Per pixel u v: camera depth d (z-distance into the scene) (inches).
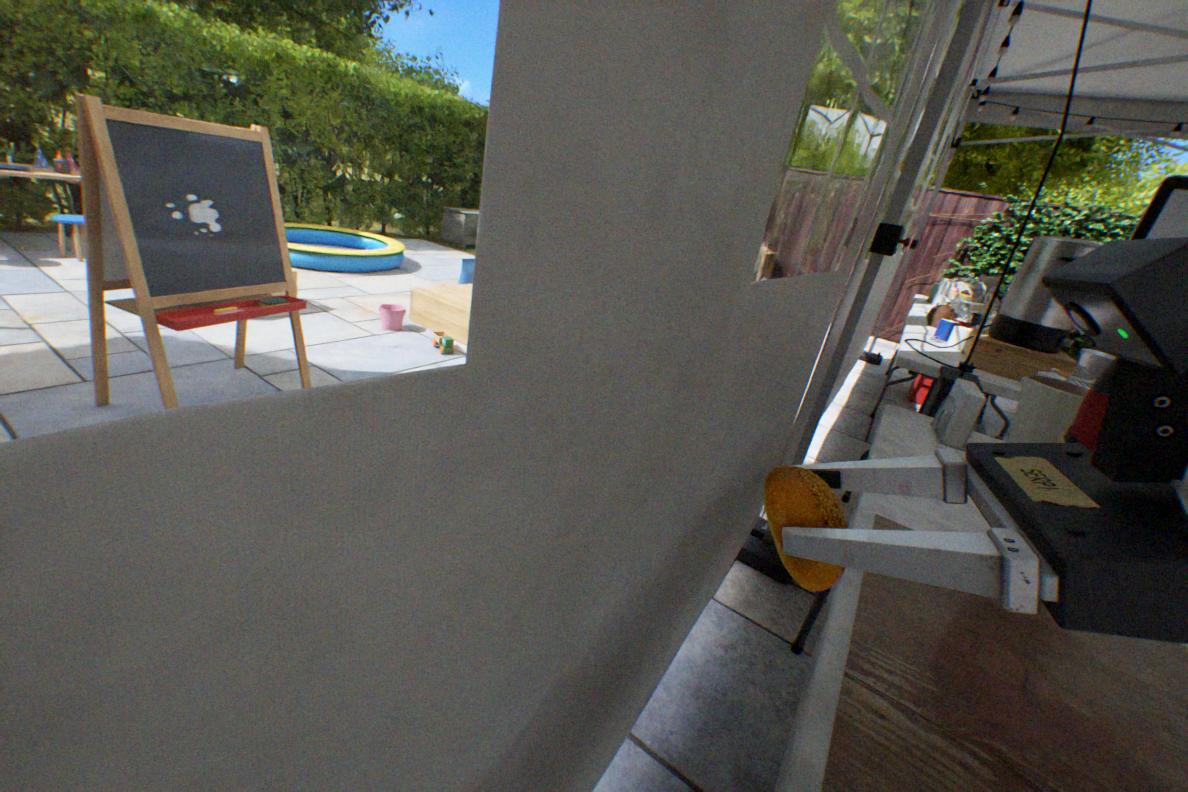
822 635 21.59
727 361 26.00
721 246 17.55
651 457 19.64
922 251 231.76
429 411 8.89
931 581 9.06
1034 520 8.86
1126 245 8.94
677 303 16.29
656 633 36.69
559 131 8.98
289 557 7.98
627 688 33.09
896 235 55.79
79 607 6.02
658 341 16.14
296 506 7.74
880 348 225.33
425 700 12.23
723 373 26.03
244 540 7.35
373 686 10.62
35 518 5.40
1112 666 22.64
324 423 7.55
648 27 10.17
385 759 11.98
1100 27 121.68
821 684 19.08
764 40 14.54
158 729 7.41
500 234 8.66
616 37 9.44
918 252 232.68
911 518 31.81
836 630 21.79
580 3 8.36
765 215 22.40
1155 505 8.78
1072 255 69.99
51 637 5.89
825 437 118.49
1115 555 7.64
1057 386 42.45
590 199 10.44
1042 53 136.13
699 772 43.71
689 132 13.24
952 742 17.74
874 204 54.66
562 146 9.18
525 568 13.59
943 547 8.91
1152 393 8.59
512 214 8.71
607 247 11.59
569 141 9.30
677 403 19.77
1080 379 84.35
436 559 10.50
